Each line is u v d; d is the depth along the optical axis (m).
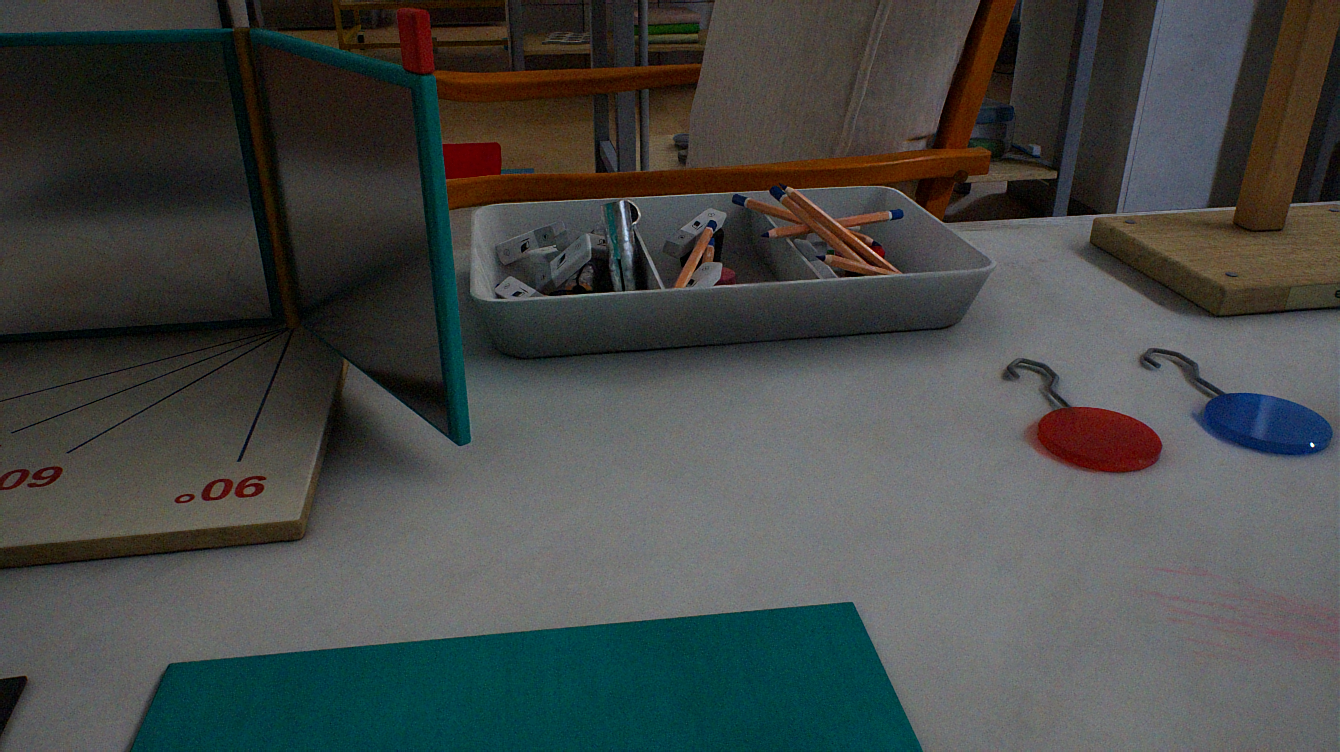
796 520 0.461
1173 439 0.528
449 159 2.366
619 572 0.427
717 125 1.312
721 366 0.609
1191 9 2.280
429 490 0.485
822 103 1.047
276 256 0.610
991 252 0.796
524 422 0.546
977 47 1.025
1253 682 0.367
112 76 0.556
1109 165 2.480
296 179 0.556
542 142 3.584
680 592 0.415
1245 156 2.463
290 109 0.534
